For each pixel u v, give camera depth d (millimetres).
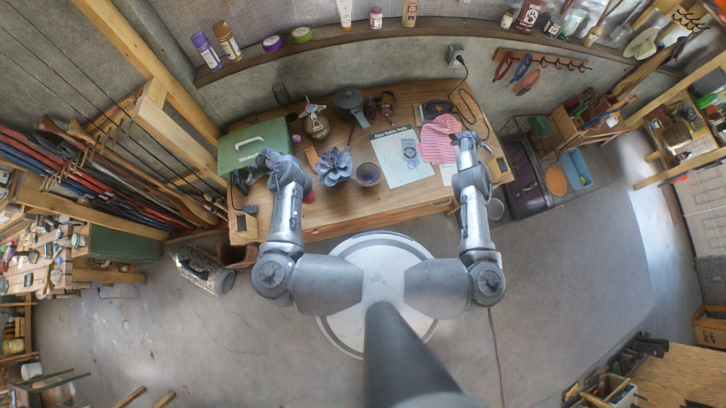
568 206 1791
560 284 1586
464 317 1571
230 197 935
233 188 947
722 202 1060
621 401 847
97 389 1172
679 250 1542
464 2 695
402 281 353
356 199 926
